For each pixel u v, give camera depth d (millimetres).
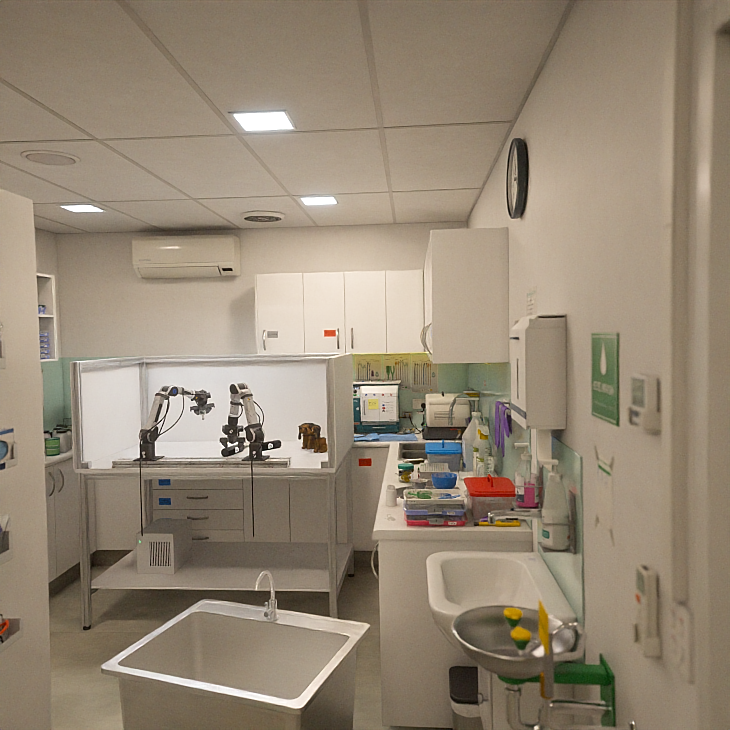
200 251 4997
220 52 1987
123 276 5277
